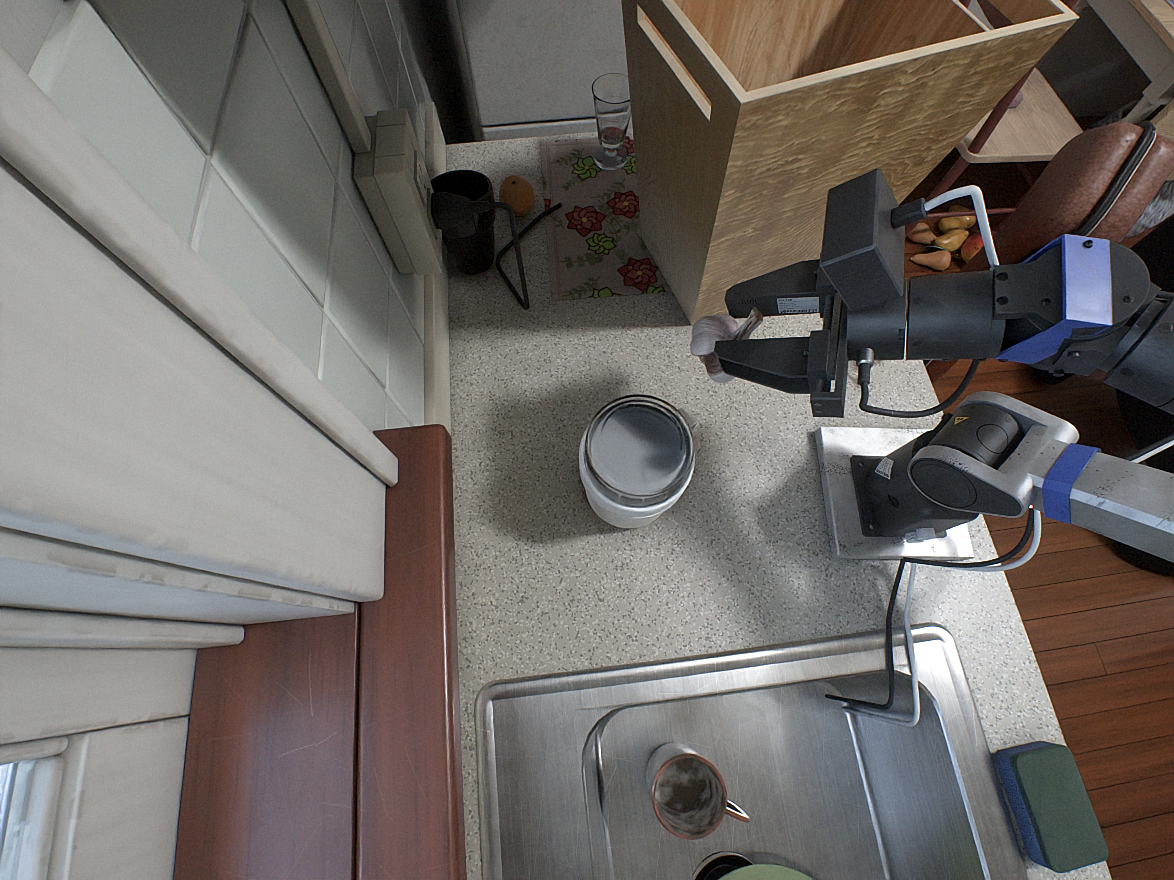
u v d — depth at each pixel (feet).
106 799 0.825
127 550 0.512
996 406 1.446
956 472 1.381
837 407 1.170
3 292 0.377
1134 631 4.514
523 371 2.095
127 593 0.622
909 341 1.141
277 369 0.724
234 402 0.659
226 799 0.975
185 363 0.575
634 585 1.792
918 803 1.757
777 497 1.905
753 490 1.915
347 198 1.249
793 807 2.017
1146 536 1.136
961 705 1.641
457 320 2.183
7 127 0.363
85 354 0.446
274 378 0.722
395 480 1.187
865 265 0.971
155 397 0.525
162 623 0.864
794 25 1.687
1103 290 0.930
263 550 0.688
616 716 2.139
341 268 1.164
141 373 0.509
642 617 1.754
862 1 1.700
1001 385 5.422
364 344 1.263
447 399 1.990
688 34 1.187
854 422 2.015
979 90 1.390
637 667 1.685
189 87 0.680
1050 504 1.285
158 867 0.906
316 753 1.006
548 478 1.932
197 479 0.576
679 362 2.110
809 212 1.667
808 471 1.942
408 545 1.156
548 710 1.643
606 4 2.180
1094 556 4.762
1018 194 6.420
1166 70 4.029
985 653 1.707
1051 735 1.614
